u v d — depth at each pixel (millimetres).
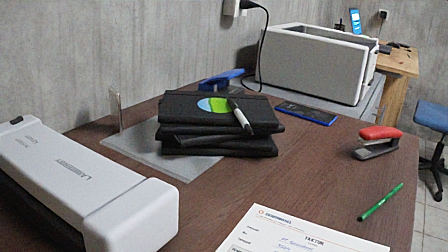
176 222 407
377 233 452
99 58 697
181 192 517
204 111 630
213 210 483
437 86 2456
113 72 745
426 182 1983
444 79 2409
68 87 646
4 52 501
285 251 414
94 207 344
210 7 1006
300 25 1347
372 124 844
